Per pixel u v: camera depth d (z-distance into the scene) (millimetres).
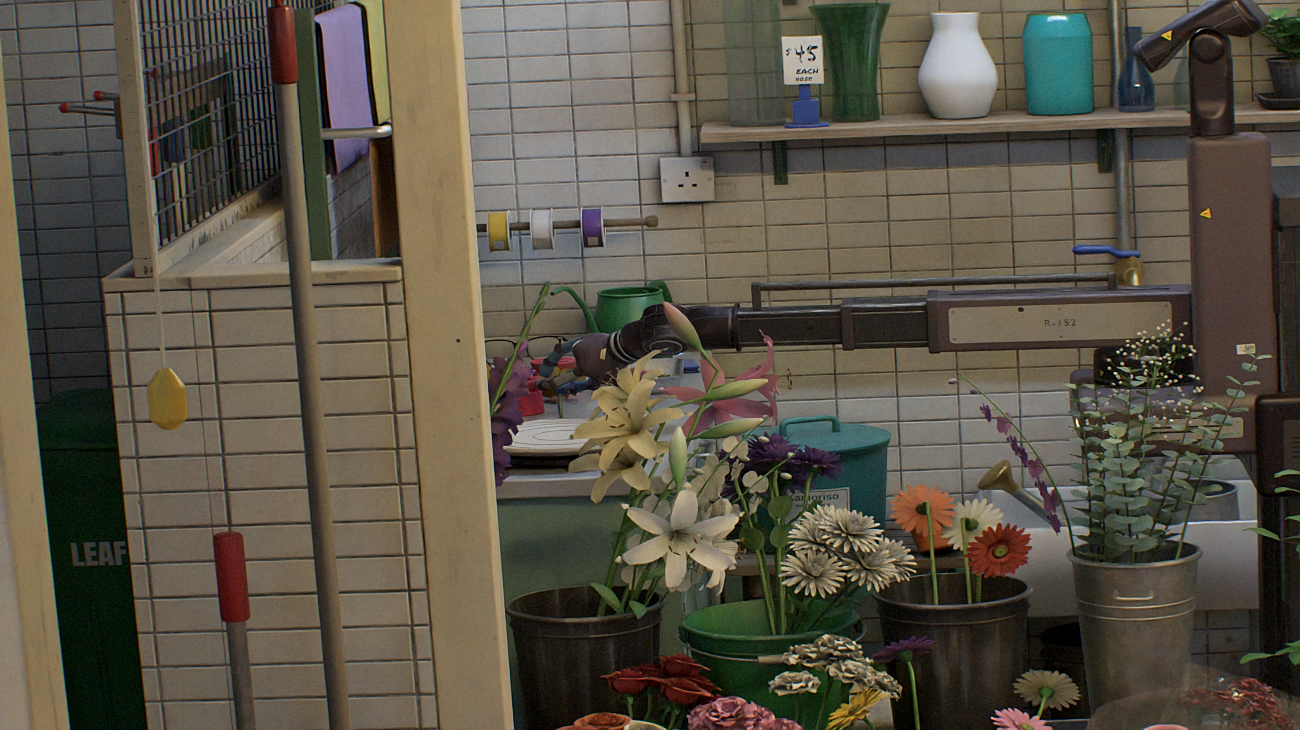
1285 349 4752
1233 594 5496
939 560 5540
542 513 4710
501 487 4692
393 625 4066
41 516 1755
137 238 3980
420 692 4082
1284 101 5498
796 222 5763
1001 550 4359
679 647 4743
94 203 5796
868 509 5623
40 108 5765
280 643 4076
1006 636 4470
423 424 4025
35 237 5812
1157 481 5573
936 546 5533
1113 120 5490
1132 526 4388
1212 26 4643
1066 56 5531
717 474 4531
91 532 5333
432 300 3994
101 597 5362
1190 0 5663
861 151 5735
